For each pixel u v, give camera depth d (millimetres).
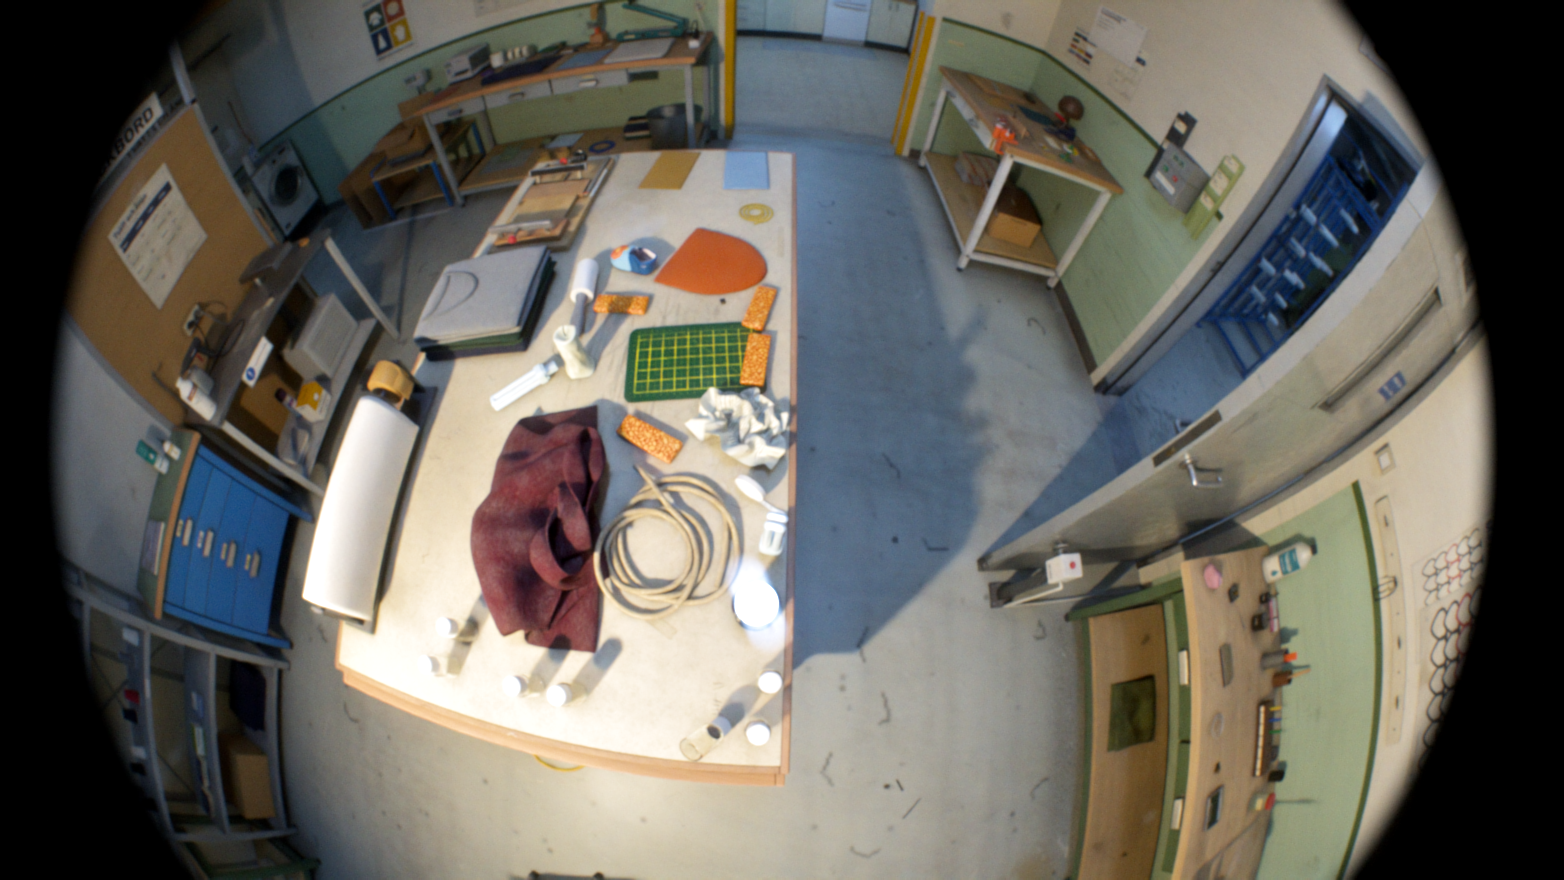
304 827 745
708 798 1220
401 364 714
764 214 1106
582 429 738
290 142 1879
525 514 679
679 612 673
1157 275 1505
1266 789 498
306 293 1519
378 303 2126
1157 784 1026
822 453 1811
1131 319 1734
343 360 1668
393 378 679
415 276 2226
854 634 1506
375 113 2090
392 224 2527
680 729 591
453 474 745
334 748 1032
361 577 563
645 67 1855
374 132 2251
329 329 1534
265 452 1079
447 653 599
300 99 1557
